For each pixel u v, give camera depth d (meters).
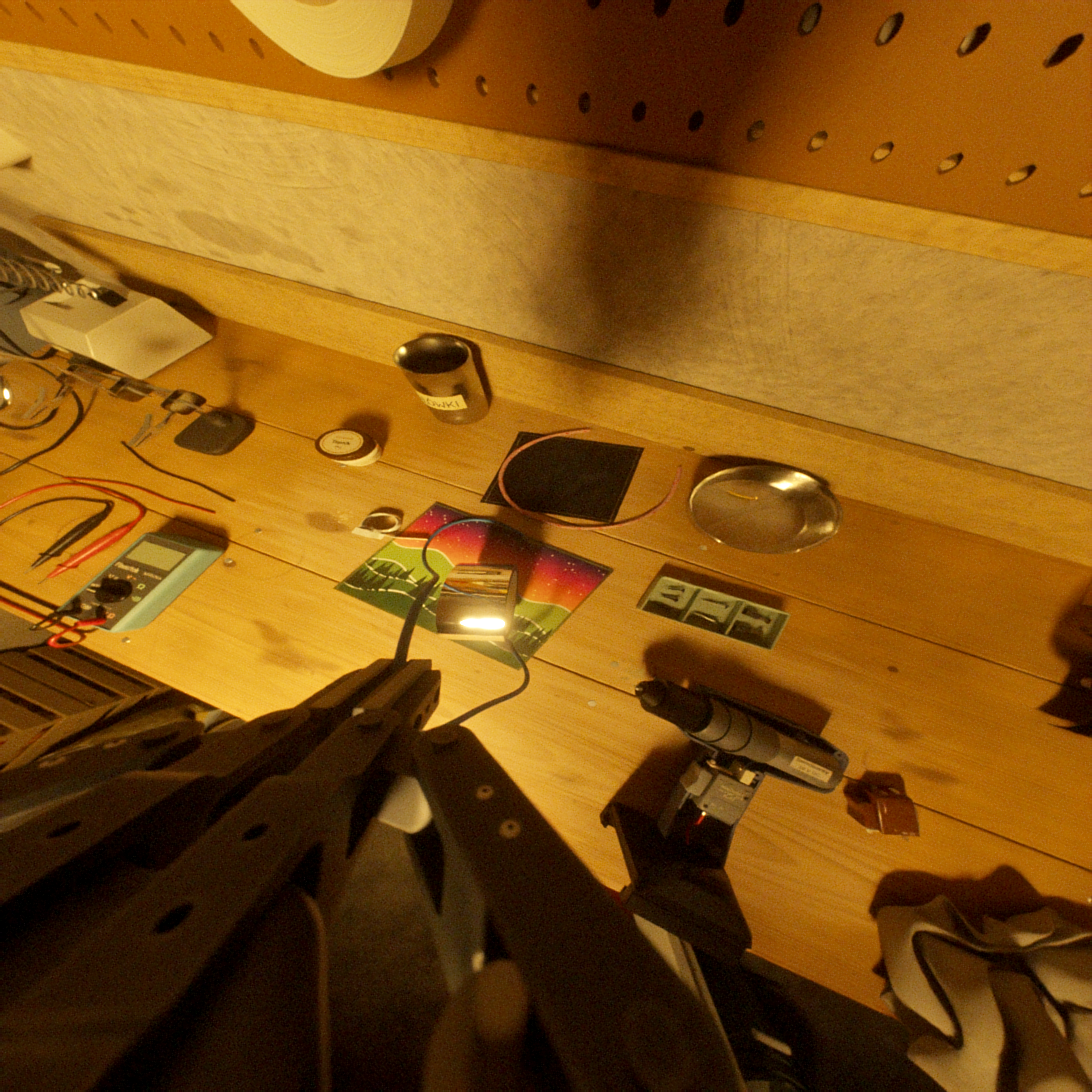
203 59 0.157
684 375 0.278
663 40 0.108
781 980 0.859
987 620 0.310
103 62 0.172
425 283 0.276
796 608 0.316
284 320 0.394
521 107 0.136
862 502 0.350
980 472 0.253
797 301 0.189
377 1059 0.825
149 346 0.392
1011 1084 0.180
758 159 0.127
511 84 0.130
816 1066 0.810
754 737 0.238
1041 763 0.274
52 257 0.482
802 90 0.108
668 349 0.256
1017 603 0.315
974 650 0.302
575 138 0.139
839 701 0.291
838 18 0.094
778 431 0.284
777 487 0.344
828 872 0.254
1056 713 0.285
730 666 0.301
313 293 0.325
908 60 0.097
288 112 0.166
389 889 0.929
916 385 0.215
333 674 0.304
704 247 0.178
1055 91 0.094
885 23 0.101
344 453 0.338
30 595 0.331
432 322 0.310
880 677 0.296
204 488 0.367
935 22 0.090
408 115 0.150
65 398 0.303
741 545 0.325
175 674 0.306
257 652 0.311
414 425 0.389
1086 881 0.250
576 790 0.273
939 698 0.290
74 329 0.351
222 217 0.281
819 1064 0.811
